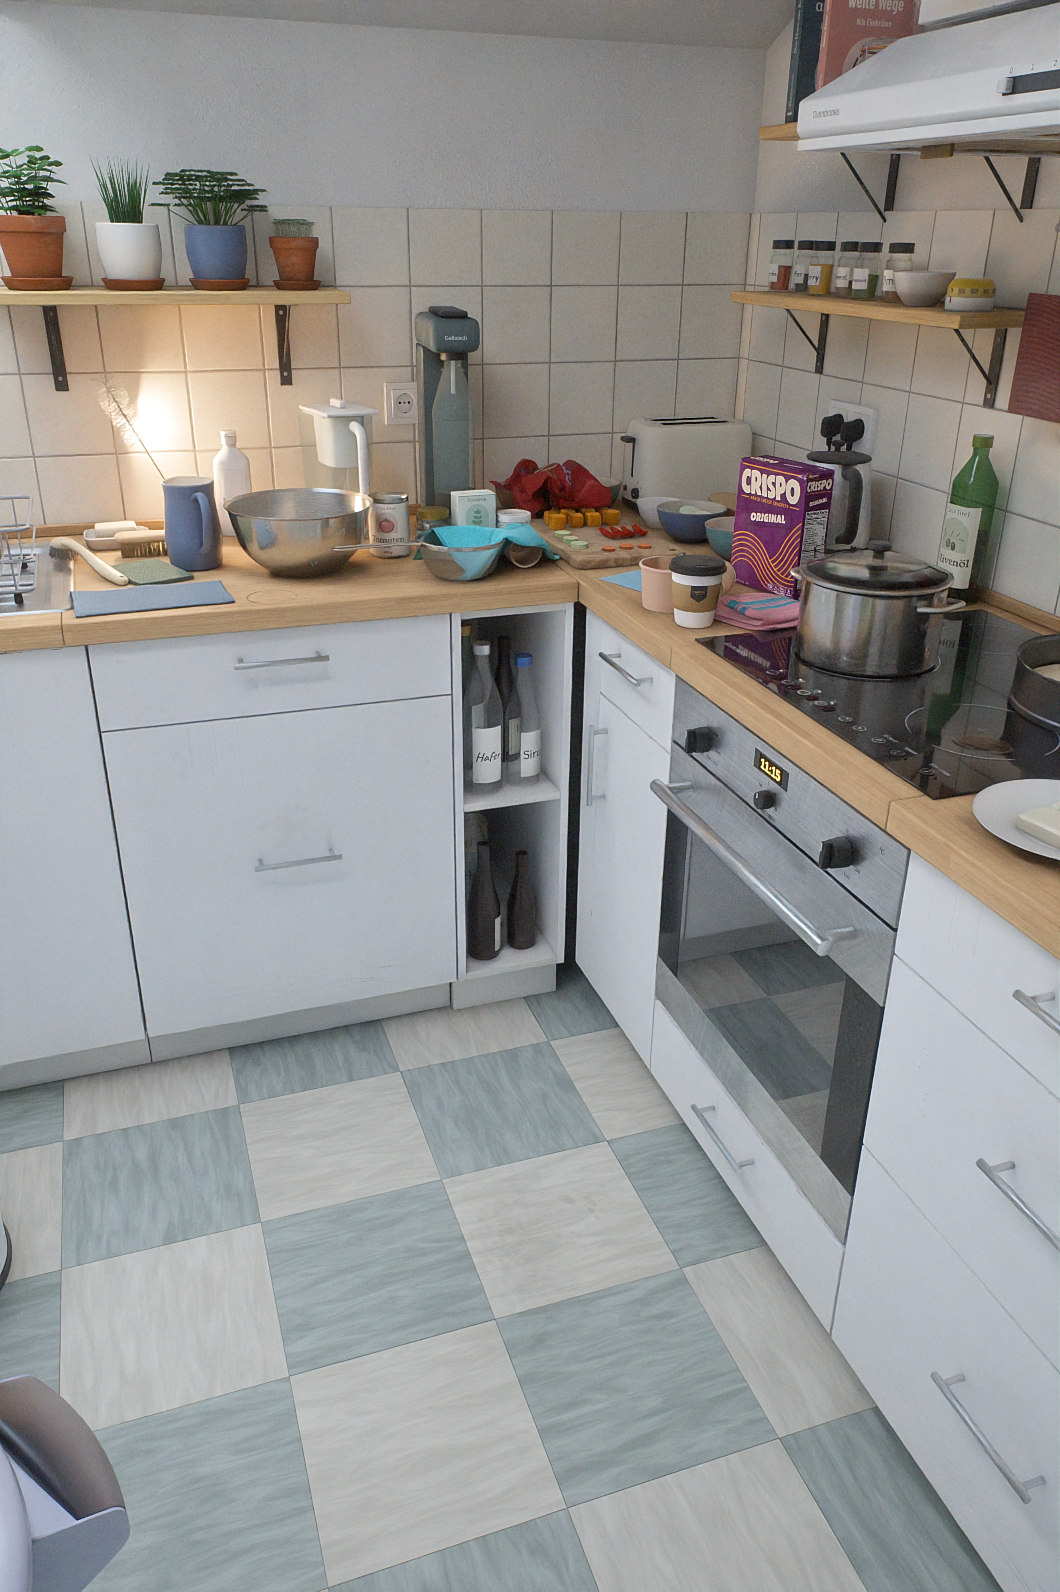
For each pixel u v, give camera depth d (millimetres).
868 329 2237
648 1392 1683
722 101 2457
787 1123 1683
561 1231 1948
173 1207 1988
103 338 2262
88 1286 1840
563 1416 1648
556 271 2481
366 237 2338
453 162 2339
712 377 2687
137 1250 1905
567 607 2148
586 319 2542
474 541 2164
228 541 2348
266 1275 1862
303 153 2250
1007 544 1963
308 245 2184
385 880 2259
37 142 2110
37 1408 948
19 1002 2117
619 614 1962
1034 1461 1262
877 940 1407
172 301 2094
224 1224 1955
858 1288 1559
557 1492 1550
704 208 2534
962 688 1624
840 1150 1554
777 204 2481
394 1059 2344
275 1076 2294
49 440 2303
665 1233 1947
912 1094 1382
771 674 1665
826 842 1431
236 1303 1813
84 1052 2271
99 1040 2200
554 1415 1649
